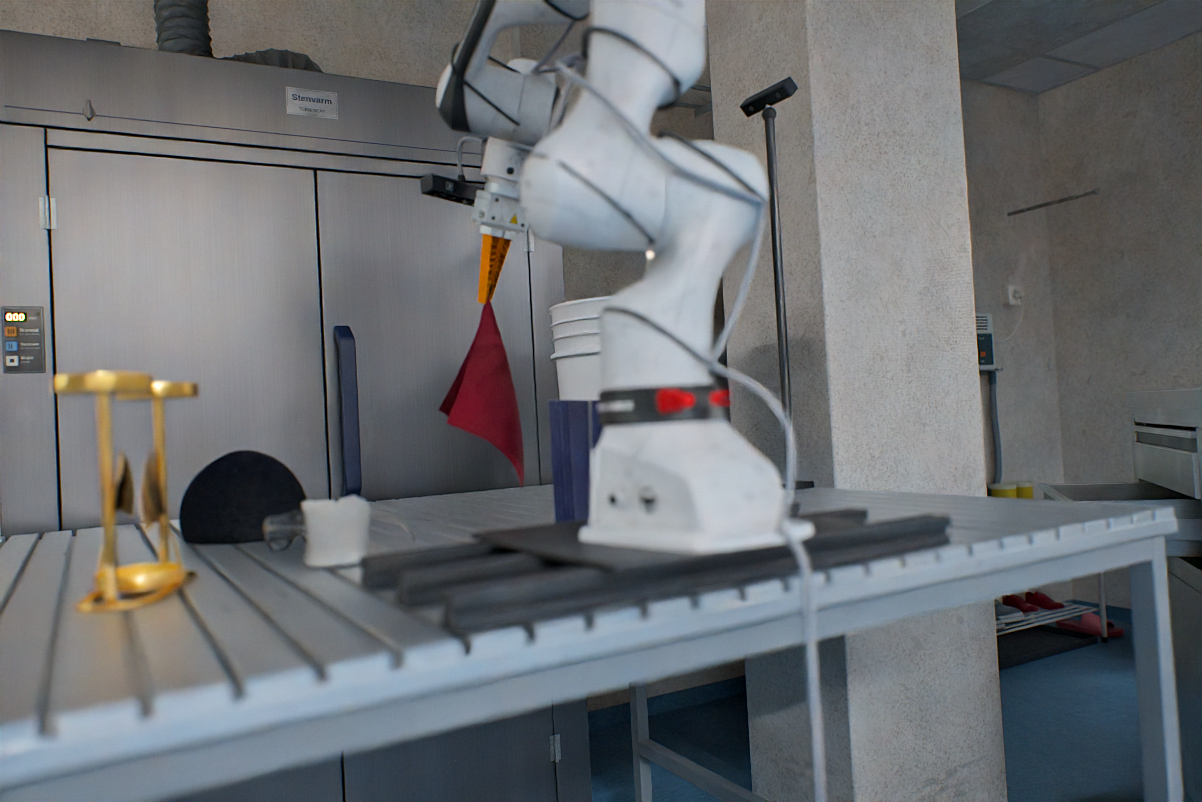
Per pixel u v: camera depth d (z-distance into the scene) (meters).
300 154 1.911
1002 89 3.932
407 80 2.631
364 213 1.969
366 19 2.581
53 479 1.663
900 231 1.871
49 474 1.661
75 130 1.775
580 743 2.154
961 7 3.110
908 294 1.872
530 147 1.317
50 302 1.676
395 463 1.974
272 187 1.878
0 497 1.623
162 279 1.769
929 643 1.850
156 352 1.757
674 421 0.794
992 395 3.727
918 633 1.837
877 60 1.863
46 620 0.755
